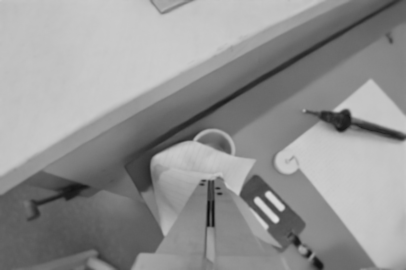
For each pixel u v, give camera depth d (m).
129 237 1.055
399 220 0.276
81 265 0.850
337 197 0.285
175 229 0.106
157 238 1.059
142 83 0.194
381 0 0.464
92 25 0.215
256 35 0.223
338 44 0.373
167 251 0.091
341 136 0.314
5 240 1.011
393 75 0.358
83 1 0.227
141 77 0.196
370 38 0.384
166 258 0.081
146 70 0.199
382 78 0.354
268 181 0.289
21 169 0.173
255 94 0.332
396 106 0.336
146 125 0.314
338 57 0.363
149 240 1.055
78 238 1.041
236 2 0.232
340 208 0.280
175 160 0.251
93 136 0.202
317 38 0.430
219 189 0.151
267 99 0.330
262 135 0.311
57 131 0.177
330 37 0.474
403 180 0.295
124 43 0.208
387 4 0.522
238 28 0.219
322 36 0.437
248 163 0.260
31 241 1.021
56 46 0.206
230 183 0.268
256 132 0.312
